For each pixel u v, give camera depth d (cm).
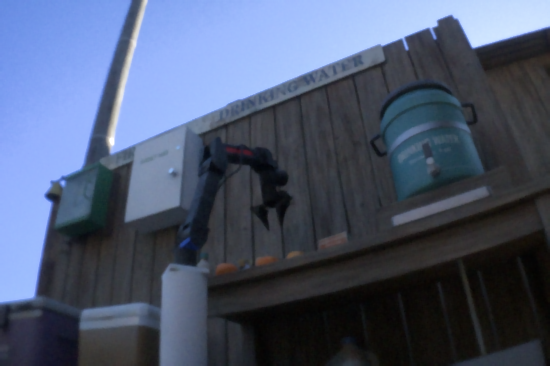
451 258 96.6
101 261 212.6
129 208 203.0
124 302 190.6
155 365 132.9
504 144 157.5
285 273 112.8
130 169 243.9
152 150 219.8
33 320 145.3
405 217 104.4
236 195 199.3
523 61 295.3
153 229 206.5
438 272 129.5
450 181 123.3
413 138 136.4
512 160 152.6
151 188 204.0
